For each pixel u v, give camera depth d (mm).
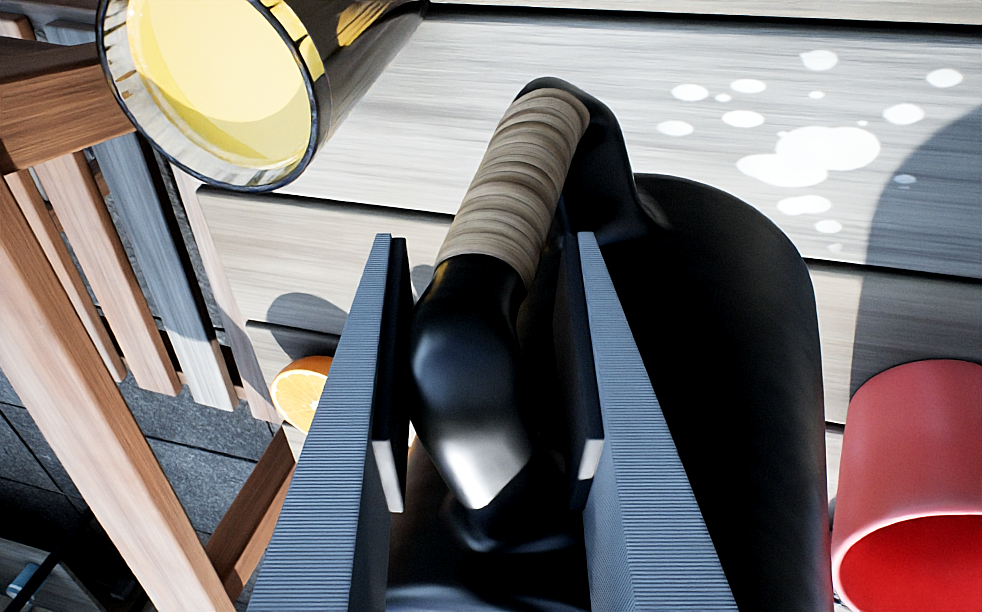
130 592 2540
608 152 127
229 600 604
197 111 231
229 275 444
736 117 283
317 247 404
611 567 74
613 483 73
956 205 281
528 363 120
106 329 806
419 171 347
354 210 379
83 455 449
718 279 131
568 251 96
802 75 266
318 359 441
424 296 86
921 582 331
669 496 70
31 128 338
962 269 298
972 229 285
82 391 394
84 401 400
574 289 91
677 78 280
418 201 360
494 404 81
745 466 107
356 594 68
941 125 263
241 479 1825
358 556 69
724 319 125
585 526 92
